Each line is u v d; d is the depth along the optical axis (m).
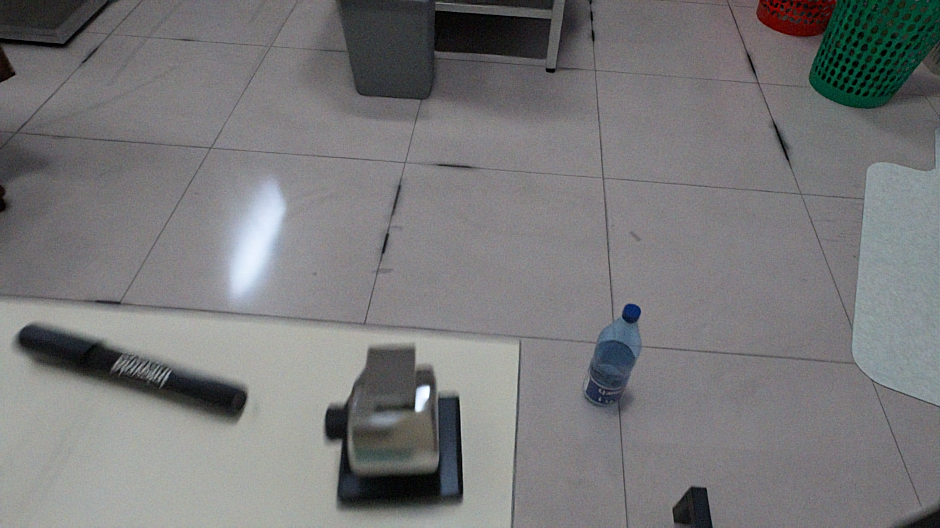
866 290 1.575
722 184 1.823
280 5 2.408
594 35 2.359
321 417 0.324
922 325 1.509
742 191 1.806
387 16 1.793
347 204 1.698
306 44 2.228
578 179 1.808
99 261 1.528
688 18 2.483
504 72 2.162
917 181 1.869
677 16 2.489
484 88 2.092
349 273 1.538
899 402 1.368
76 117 1.896
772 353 1.438
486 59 2.213
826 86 2.124
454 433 0.314
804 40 2.407
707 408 1.337
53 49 2.134
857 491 1.230
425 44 1.866
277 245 1.589
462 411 0.330
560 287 1.539
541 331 1.450
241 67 2.114
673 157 1.895
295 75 2.096
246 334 0.356
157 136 1.854
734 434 1.299
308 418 0.324
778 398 1.360
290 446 0.313
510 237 1.643
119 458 0.305
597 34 2.365
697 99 2.107
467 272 1.557
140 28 2.251
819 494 1.223
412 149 1.864
